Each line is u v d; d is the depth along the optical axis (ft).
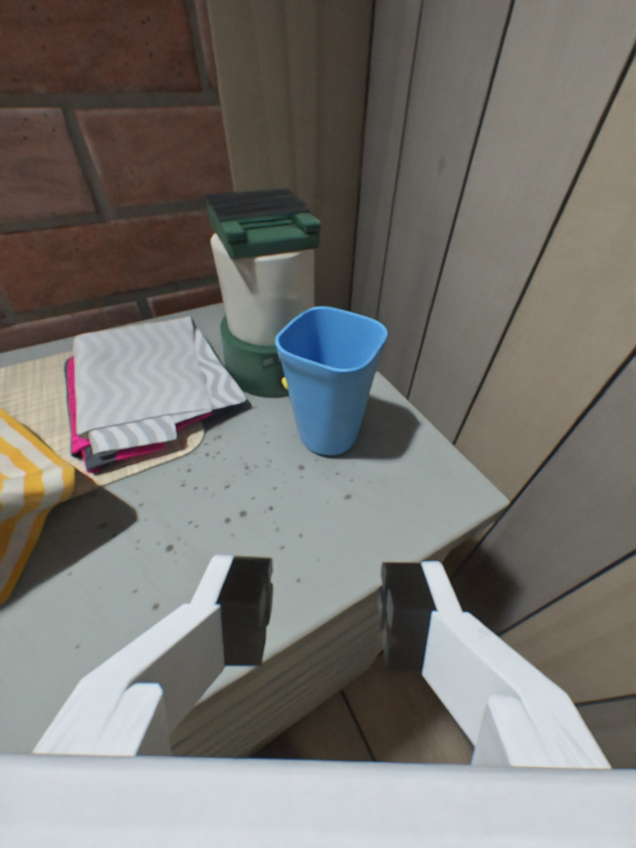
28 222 1.061
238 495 0.841
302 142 1.281
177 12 0.937
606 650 1.214
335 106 1.260
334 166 1.392
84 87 0.940
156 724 0.175
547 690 0.188
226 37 1.011
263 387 1.046
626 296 0.817
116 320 1.362
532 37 0.802
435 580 0.268
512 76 0.864
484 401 1.308
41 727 0.548
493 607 1.717
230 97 1.100
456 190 1.104
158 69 0.986
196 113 1.090
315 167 1.359
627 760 1.297
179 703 0.221
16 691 0.577
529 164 0.898
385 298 1.612
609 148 0.754
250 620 0.244
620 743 1.299
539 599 1.418
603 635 1.203
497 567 1.583
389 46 1.137
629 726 1.235
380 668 2.872
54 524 0.775
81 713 0.169
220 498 0.834
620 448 0.946
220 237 0.823
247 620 0.244
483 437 1.377
